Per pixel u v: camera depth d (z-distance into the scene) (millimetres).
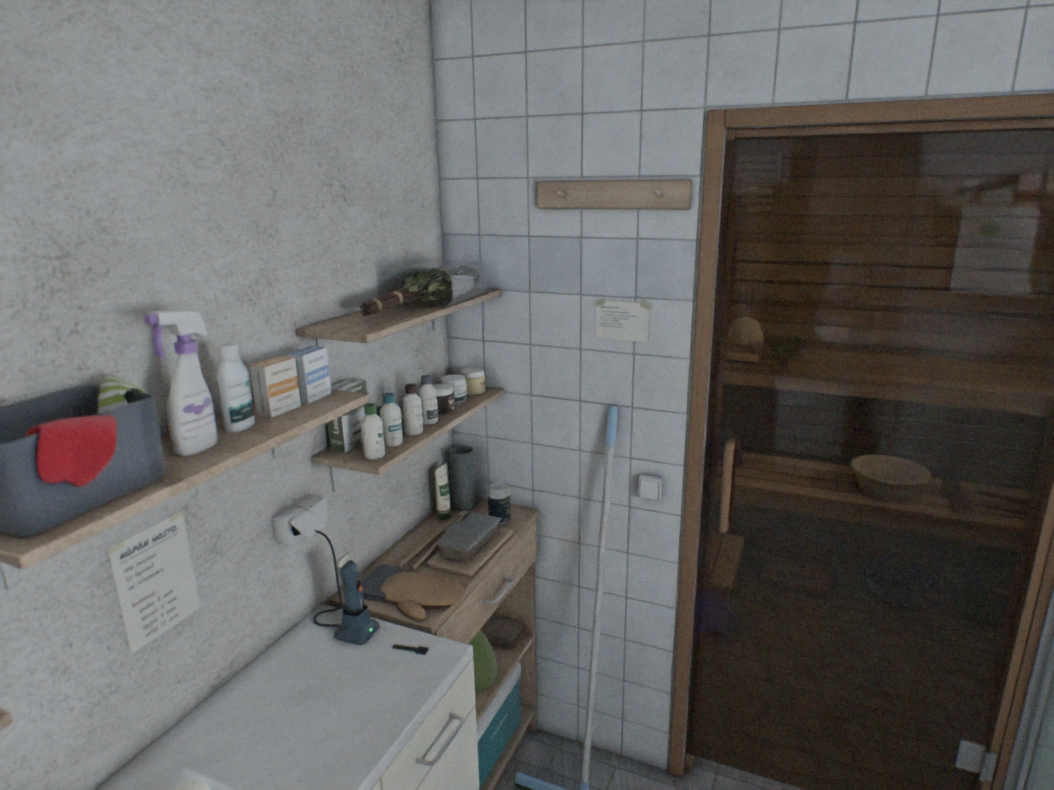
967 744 1821
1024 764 1732
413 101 1815
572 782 2207
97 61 1054
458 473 2109
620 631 2164
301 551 1604
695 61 1619
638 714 2227
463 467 2102
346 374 1684
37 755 1086
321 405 1376
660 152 1708
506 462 2154
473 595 1788
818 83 1533
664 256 1777
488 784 2085
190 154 1220
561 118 1782
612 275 1846
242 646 1465
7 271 971
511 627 2254
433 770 1421
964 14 1398
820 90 1535
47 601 1074
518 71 1792
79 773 1154
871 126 1526
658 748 2234
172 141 1185
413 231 1881
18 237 979
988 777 1809
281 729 1305
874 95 1497
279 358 1337
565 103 1767
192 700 1357
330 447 1629
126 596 1198
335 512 1703
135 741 1247
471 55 1830
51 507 897
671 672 2131
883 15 1451
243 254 1352
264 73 1351
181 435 1120
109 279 1109
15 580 1022
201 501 1324
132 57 1103
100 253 1090
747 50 1570
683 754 2196
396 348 1867
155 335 1071
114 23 1071
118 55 1082
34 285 1006
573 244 1865
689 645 2064
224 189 1294
